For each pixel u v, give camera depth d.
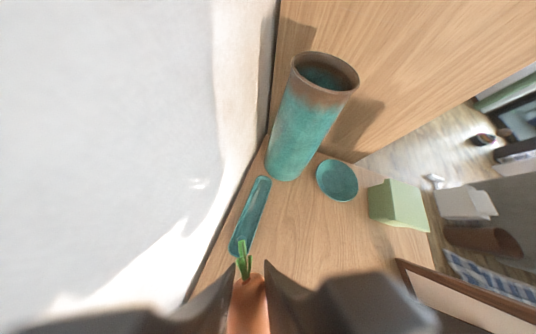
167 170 0.075
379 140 0.244
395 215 0.209
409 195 0.231
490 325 0.128
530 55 0.113
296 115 0.121
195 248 0.154
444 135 1.831
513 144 1.704
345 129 0.246
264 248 0.210
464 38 0.116
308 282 0.198
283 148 0.169
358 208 0.267
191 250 0.145
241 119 0.156
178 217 0.100
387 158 1.446
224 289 0.070
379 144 0.253
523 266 0.862
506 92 2.040
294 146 0.156
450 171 1.511
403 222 0.206
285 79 0.198
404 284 0.218
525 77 1.920
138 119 0.052
